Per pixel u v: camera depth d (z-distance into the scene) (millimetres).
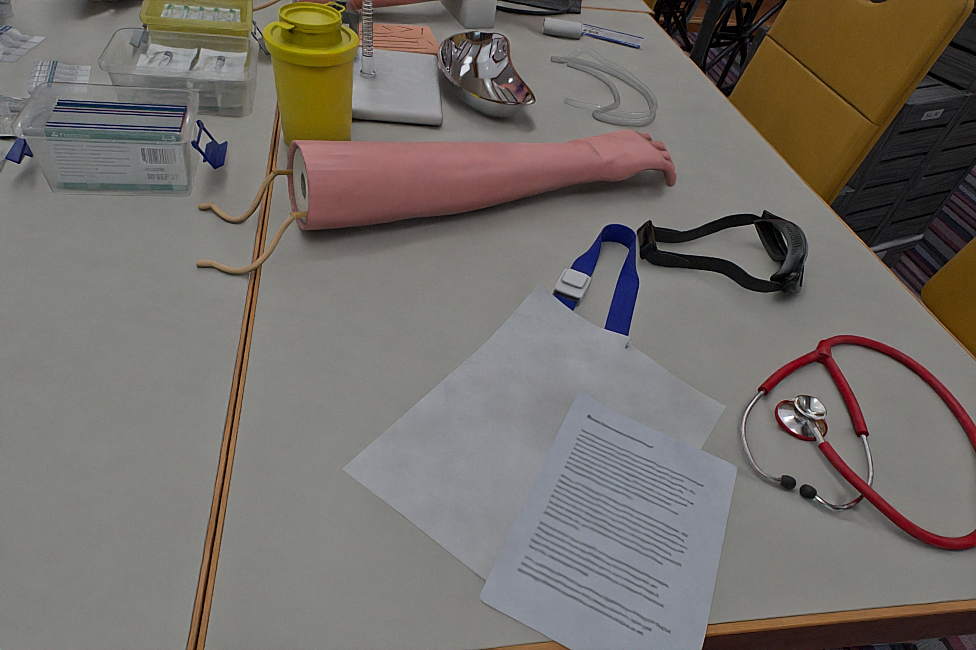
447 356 600
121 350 556
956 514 546
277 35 753
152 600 414
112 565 426
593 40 1269
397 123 919
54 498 454
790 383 634
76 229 662
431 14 1256
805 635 475
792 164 1239
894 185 1765
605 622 439
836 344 678
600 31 1303
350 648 407
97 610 406
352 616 421
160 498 463
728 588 470
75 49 947
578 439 547
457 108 979
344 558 448
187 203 718
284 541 452
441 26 1217
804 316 715
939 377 669
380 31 1128
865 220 1828
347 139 838
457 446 525
